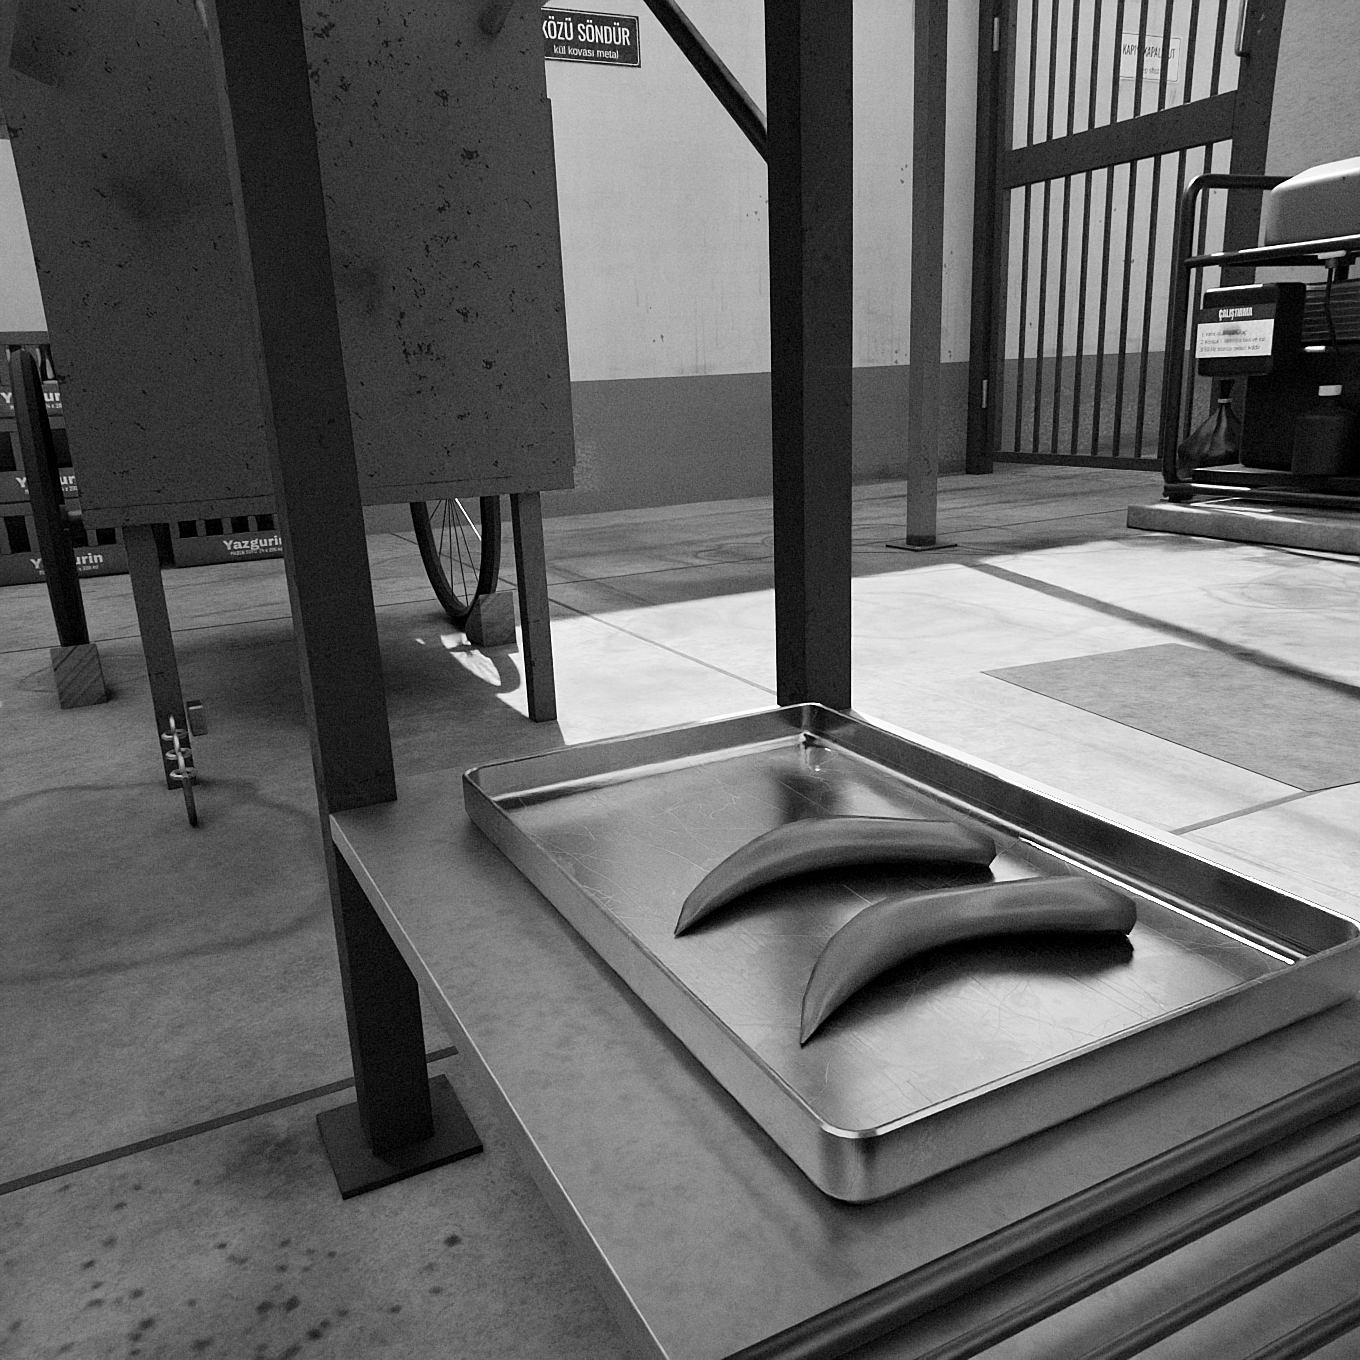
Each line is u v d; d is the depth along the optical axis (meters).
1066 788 1.178
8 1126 0.710
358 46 1.190
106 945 0.938
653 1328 0.268
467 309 1.299
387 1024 0.644
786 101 0.643
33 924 0.982
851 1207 0.304
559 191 3.504
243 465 1.229
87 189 1.112
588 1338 0.533
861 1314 0.258
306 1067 0.756
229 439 1.218
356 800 0.606
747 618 2.059
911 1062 0.360
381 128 1.218
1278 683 1.505
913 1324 0.266
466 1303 0.557
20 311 2.951
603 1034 0.388
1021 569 2.404
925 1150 0.304
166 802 1.260
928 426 2.666
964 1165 0.315
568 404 1.378
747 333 3.899
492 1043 0.386
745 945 0.436
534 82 1.278
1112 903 0.425
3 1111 0.725
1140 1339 0.249
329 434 0.559
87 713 1.630
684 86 3.609
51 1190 0.651
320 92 1.184
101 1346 0.544
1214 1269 0.278
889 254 4.084
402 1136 0.664
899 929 0.407
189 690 1.731
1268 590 2.081
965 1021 0.381
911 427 2.691
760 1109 0.328
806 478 0.688
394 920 0.480
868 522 3.240
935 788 0.579
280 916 0.974
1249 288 2.613
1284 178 2.773
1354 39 2.937
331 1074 0.747
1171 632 1.807
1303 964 0.365
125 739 1.499
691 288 3.770
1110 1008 0.385
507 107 1.271
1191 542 2.630
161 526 3.210
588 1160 0.326
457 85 1.242
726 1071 0.345
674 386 3.818
